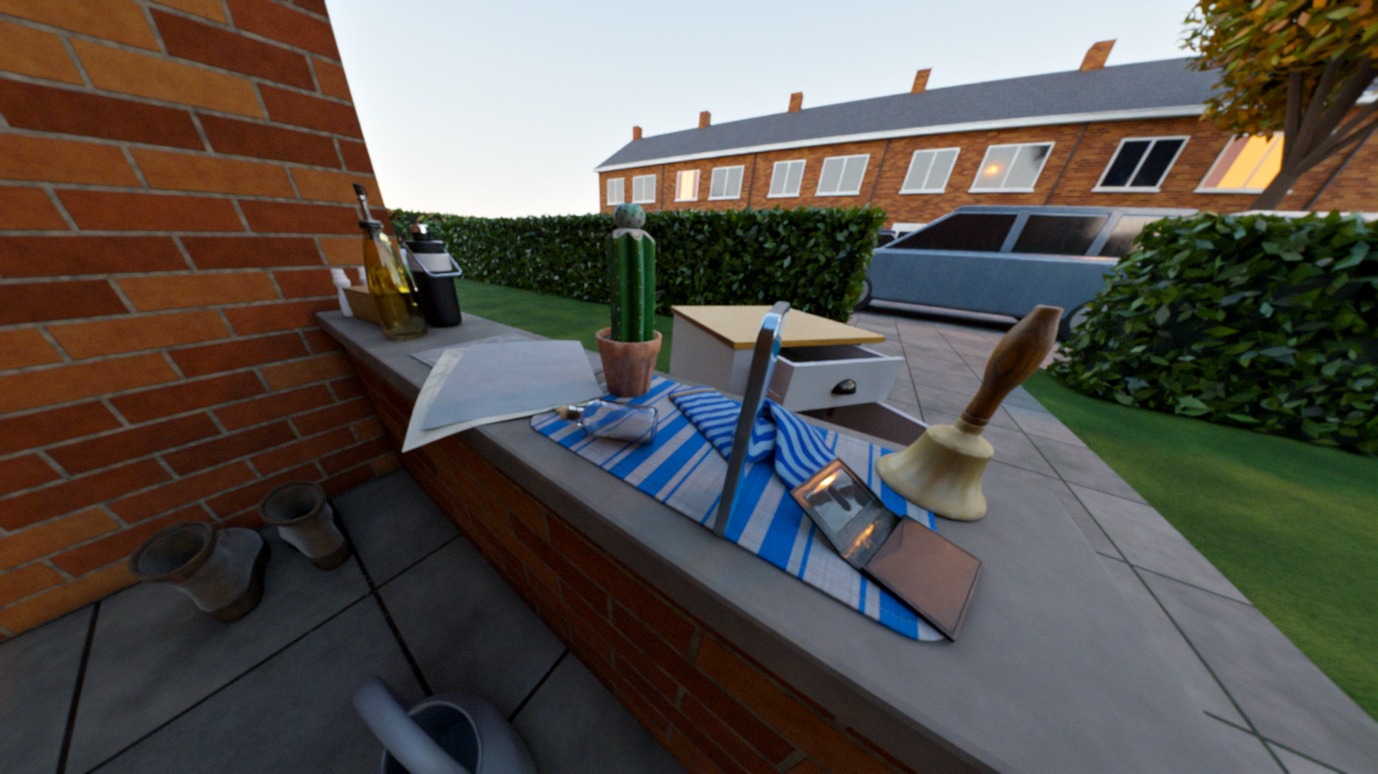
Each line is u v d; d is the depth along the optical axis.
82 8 0.416
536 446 0.290
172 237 0.556
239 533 0.695
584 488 0.242
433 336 0.603
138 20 0.456
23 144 0.414
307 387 0.792
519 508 0.420
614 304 0.350
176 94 0.509
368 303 0.637
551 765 0.452
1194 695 0.525
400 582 0.694
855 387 0.614
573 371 0.455
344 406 0.871
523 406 0.351
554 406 0.349
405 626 0.613
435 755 0.284
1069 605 0.167
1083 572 0.186
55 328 0.482
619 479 0.254
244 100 0.573
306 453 0.830
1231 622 0.644
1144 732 0.116
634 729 0.495
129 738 0.425
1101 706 0.125
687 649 0.284
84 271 0.490
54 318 0.478
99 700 0.458
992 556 0.197
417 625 0.617
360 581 0.689
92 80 0.442
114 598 0.602
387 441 0.993
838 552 0.192
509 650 0.588
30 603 0.525
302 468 0.832
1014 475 1.149
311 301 0.749
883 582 0.172
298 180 0.668
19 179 0.419
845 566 0.186
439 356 0.493
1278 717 0.486
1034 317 0.182
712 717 0.313
